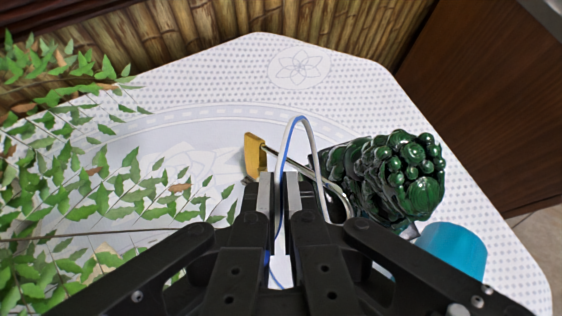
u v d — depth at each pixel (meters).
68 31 0.321
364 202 0.219
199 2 0.373
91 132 0.351
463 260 0.245
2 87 0.334
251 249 0.088
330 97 0.393
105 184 0.329
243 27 0.445
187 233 0.102
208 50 0.404
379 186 0.193
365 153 0.198
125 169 0.337
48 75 0.351
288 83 0.396
